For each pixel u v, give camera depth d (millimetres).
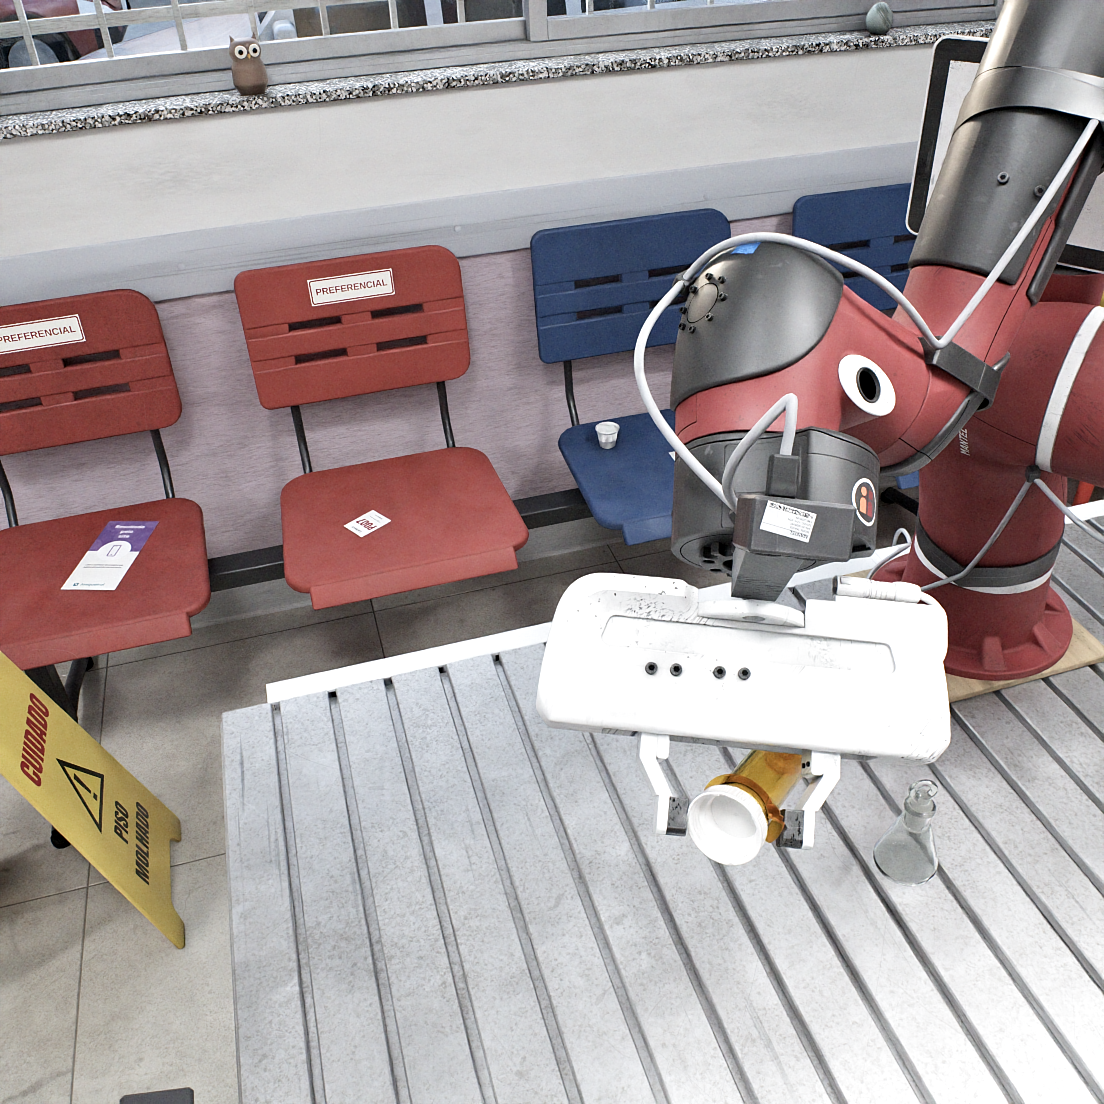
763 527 403
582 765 942
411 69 1879
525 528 1868
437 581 1797
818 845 860
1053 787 899
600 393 2313
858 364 531
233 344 2004
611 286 2076
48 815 1450
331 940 803
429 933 805
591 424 2167
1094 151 575
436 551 1817
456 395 2211
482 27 1911
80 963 1655
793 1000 750
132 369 1887
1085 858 838
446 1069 716
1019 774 913
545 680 485
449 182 1945
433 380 2063
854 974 773
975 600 988
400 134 1869
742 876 838
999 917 797
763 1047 721
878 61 2048
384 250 1972
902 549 1155
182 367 2001
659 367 2318
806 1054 715
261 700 2143
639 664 489
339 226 1921
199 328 1967
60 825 1467
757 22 2045
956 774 916
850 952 778
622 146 2001
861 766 944
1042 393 767
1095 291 828
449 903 827
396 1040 747
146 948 1674
